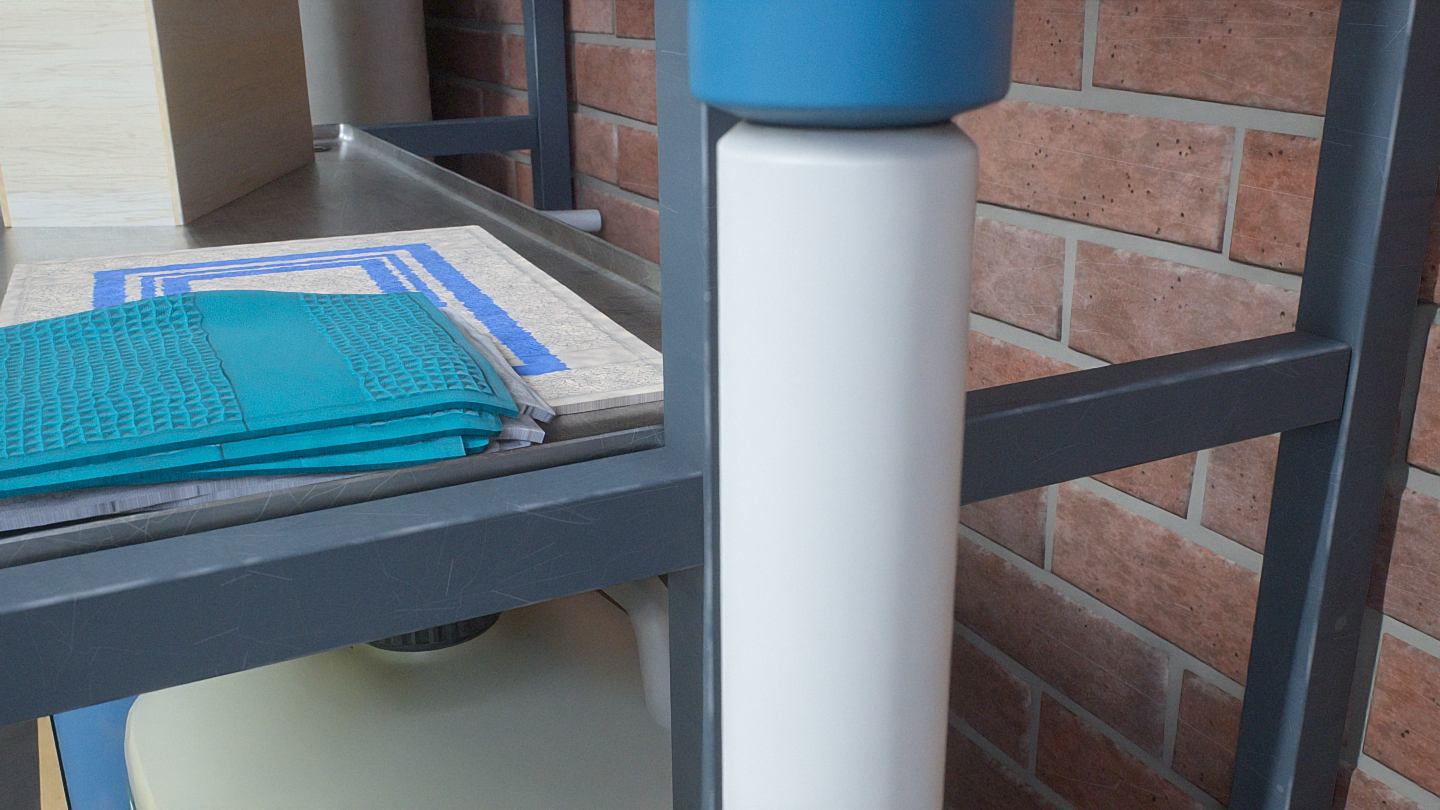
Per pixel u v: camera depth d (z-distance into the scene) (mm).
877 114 191
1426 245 553
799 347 207
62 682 346
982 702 913
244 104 997
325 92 1409
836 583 218
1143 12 687
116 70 847
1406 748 612
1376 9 520
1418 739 606
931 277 205
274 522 384
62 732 769
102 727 753
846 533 215
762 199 203
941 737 241
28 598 339
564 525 402
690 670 455
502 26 1605
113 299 668
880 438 210
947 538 226
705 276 398
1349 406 560
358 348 481
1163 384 507
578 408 506
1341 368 554
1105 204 731
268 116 1051
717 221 393
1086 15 728
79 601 342
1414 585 597
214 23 938
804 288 204
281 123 1082
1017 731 882
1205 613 714
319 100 1406
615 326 611
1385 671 616
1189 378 513
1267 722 628
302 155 1137
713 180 389
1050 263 779
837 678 224
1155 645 757
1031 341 813
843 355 205
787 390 210
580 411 507
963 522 901
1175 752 749
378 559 377
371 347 482
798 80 189
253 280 706
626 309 658
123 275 720
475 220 890
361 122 1449
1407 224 542
